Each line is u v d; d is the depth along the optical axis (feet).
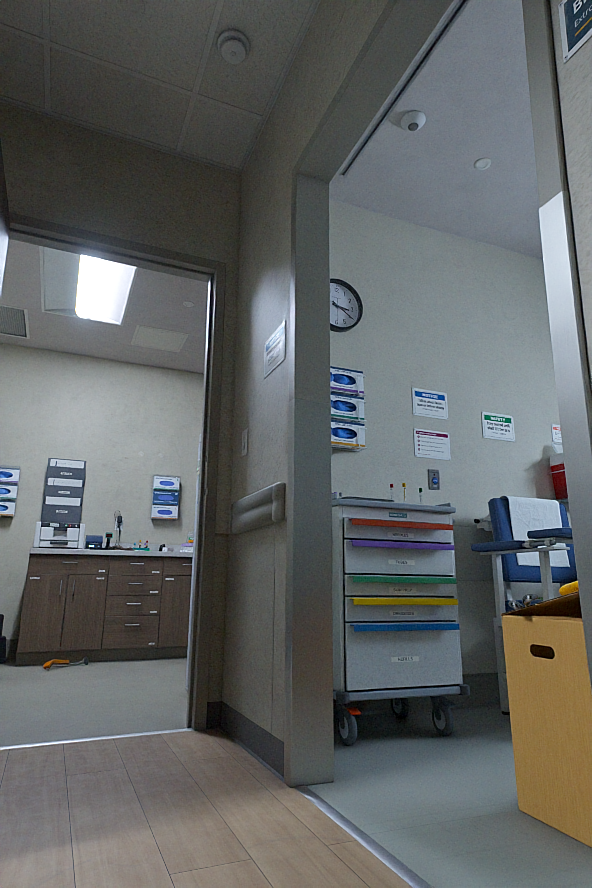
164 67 8.232
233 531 8.152
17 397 17.246
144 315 15.568
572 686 4.746
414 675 7.444
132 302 14.869
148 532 17.837
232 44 7.720
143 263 9.302
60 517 16.789
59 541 15.020
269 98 8.705
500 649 9.281
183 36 7.782
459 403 10.995
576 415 2.915
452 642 7.772
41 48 8.006
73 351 18.009
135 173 9.406
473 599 10.122
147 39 7.834
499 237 12.032
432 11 5.337
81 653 14.876
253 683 6.996
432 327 11.154
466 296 11.686
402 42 5.623
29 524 16.611
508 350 11.807
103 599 15.101
